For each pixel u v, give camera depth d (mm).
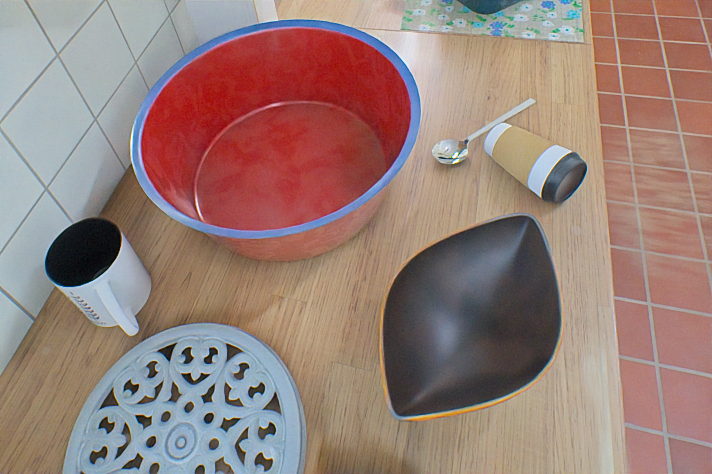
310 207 706
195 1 798
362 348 582
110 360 609
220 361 568
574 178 649
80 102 689
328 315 611
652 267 1514
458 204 685
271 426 542
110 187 765
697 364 1338
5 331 613
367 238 669
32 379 606
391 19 952
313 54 791
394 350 523
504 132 688
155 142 695
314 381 565
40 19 614
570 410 517
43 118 634
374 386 555
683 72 1978
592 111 756
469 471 496
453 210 680
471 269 594
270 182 742
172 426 533
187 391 552
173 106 740
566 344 557
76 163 694
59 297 671
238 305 633
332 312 612
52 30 633
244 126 820
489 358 541
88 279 667
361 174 731
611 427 504
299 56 798
